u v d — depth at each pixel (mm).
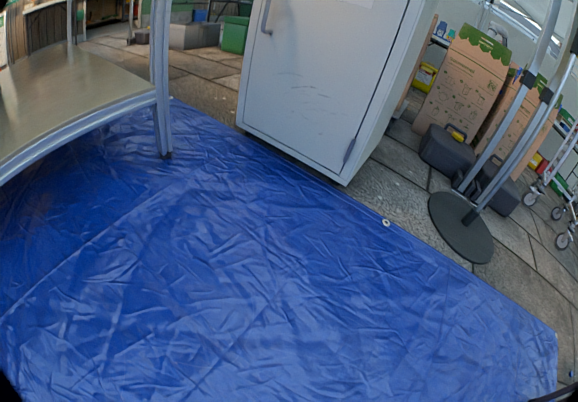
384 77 440
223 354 308
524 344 358
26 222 313
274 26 499
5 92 323
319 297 425
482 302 468
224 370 288
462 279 519
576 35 172
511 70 779
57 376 151
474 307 454
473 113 964
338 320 396
